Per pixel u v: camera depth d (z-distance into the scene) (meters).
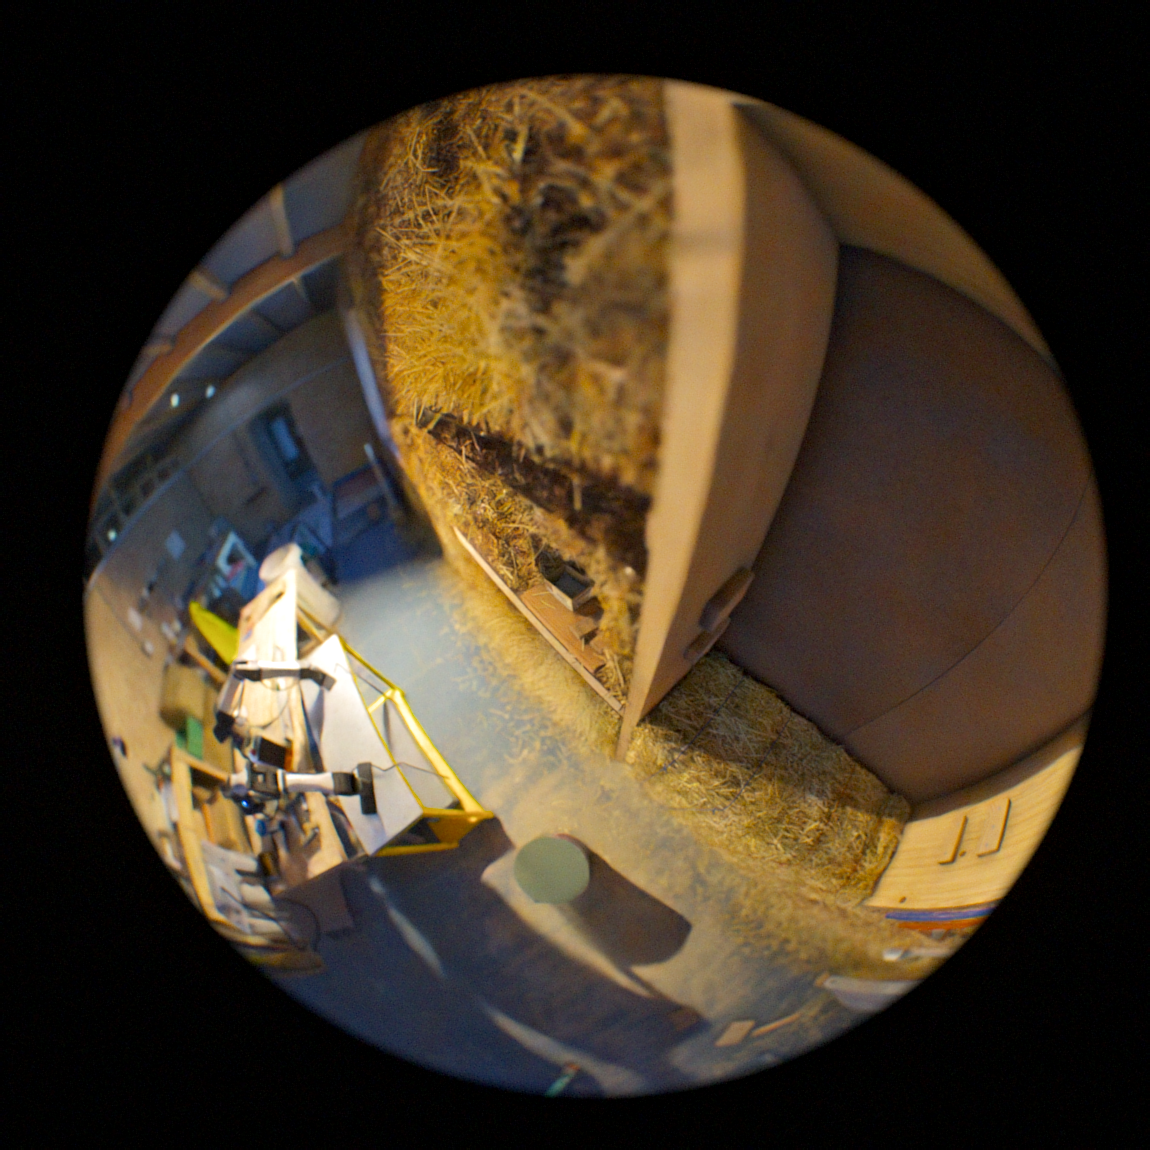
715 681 0.819
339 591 2.353
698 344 0.158
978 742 0.235
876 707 0.494
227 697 0.493
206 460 1.714
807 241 0.109
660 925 0.833
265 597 1.292
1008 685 0.172
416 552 2.657
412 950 0.590
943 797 0.314
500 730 1.582
